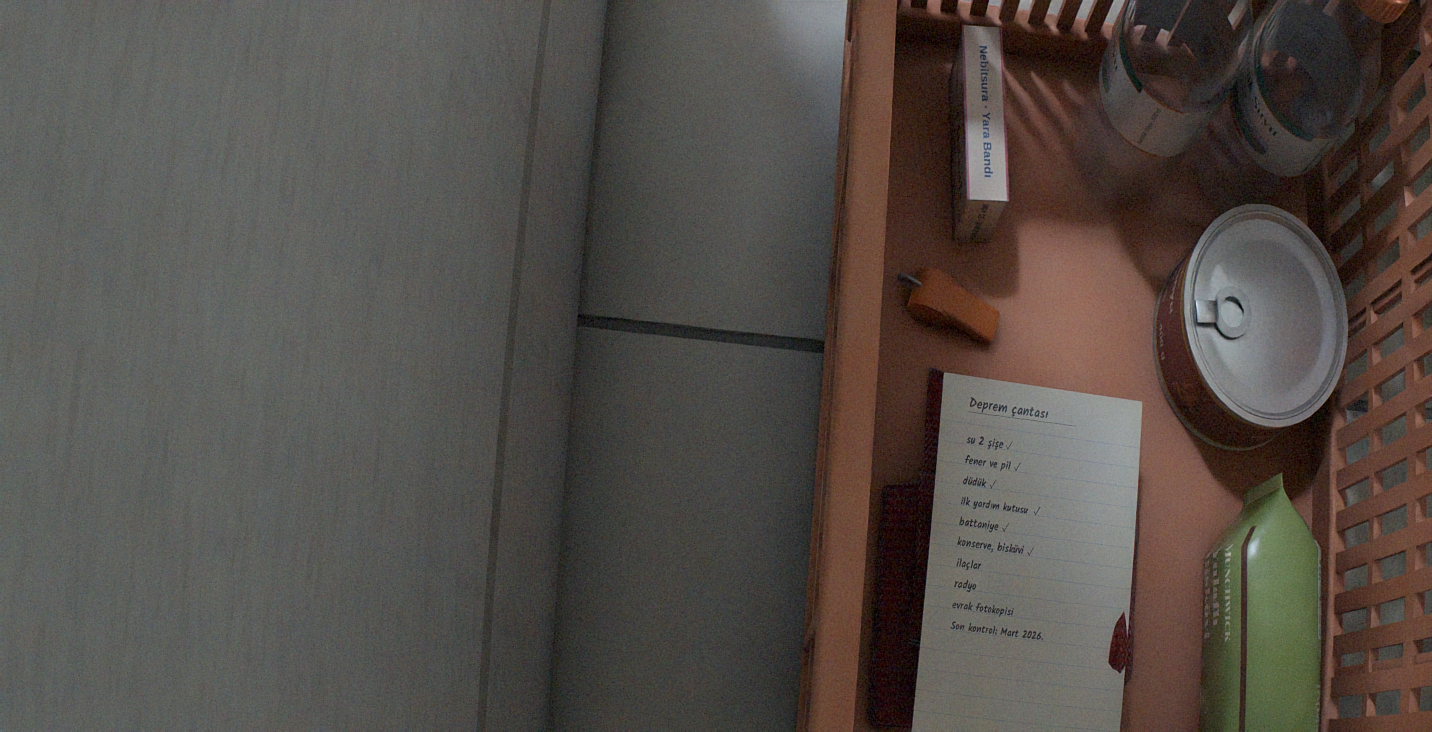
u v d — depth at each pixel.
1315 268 0.592
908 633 0.596
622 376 0.649
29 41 0.144
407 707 0.349
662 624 0.621
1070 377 0.639
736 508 0.633
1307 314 0.587
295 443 0.260
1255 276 0.592
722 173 0.672
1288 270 0.592
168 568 0.198
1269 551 0.556
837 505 0.393
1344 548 0.588
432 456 0.372
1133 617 0.571
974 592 0.569
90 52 0.162
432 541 0.374
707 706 0.612
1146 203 0.659
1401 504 0.514
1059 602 0.568
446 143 0.371
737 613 0.622
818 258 0.661
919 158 0.665
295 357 0.258
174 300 0.199
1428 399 0.497
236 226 0.224
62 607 0.160
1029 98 0.673
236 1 0.215
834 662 0.382
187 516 0.206
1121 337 0.643
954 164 0.646
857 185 0.416
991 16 0.653
